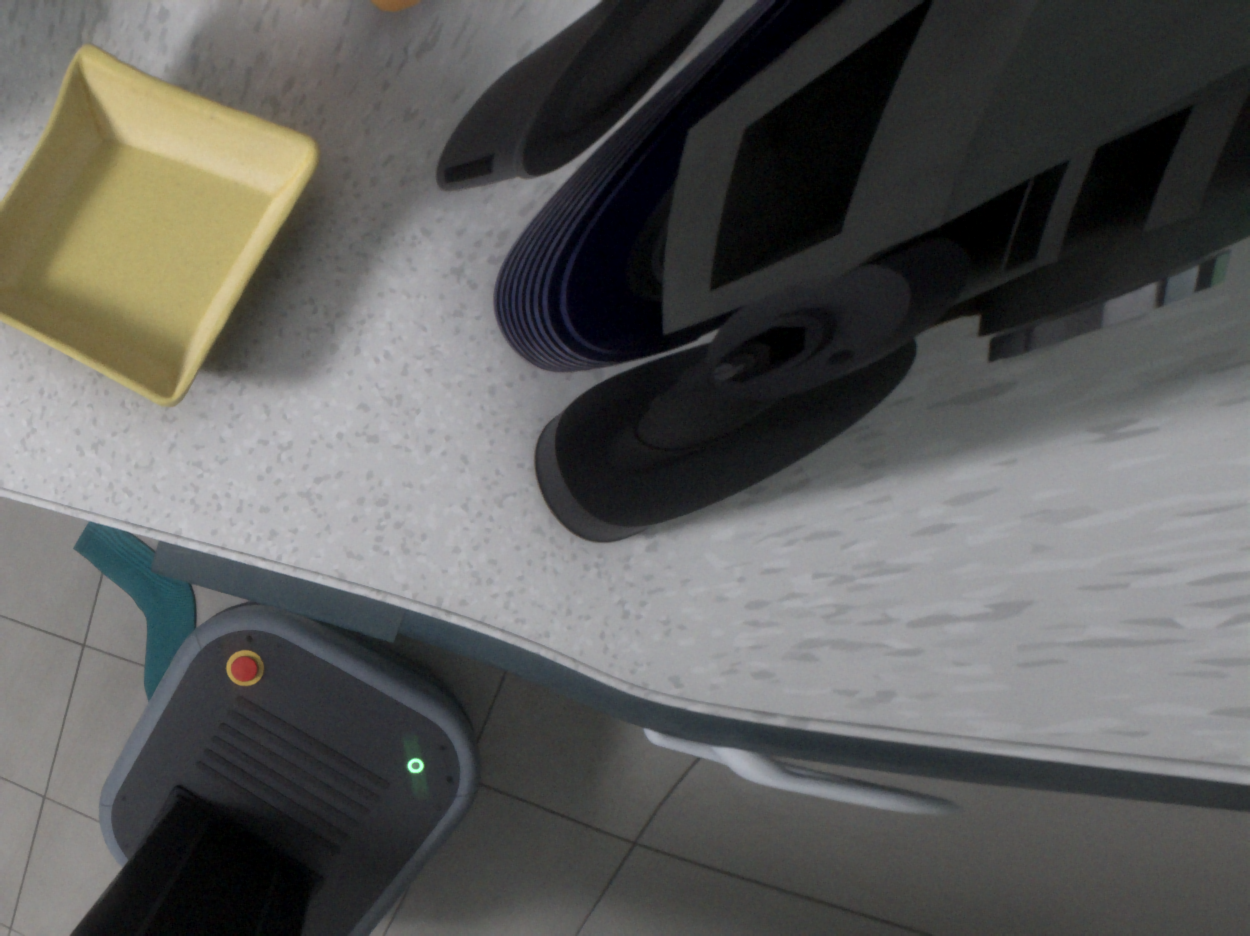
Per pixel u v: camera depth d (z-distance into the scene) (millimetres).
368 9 156
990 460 137
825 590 142
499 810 967
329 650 802
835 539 141
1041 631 140
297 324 177
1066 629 139
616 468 132
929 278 99
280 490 188
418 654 981
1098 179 88
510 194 148
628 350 119
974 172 75
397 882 816
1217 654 138
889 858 810
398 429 172
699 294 88
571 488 135
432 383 165
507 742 947
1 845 1378
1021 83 73
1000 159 75
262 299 179
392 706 781
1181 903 786
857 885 822
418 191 154
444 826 781
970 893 807
